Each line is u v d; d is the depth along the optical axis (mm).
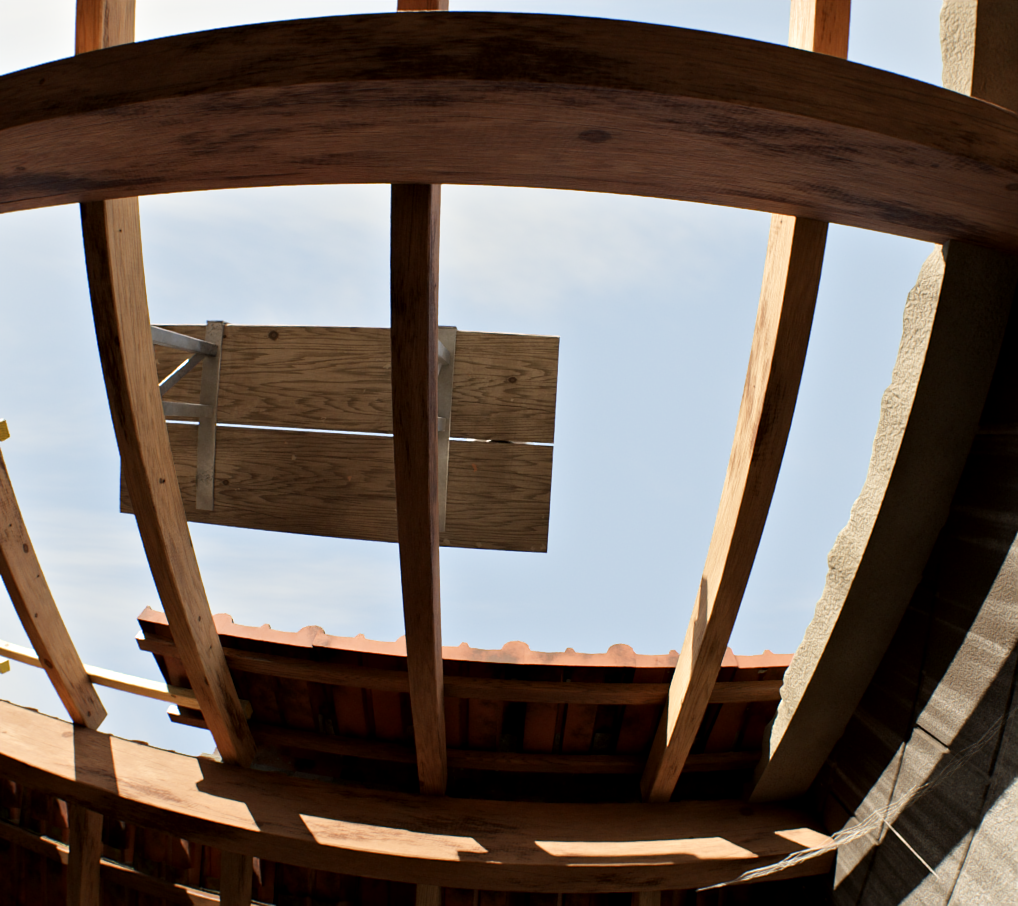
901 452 717
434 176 602
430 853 885
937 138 408
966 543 703
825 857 874
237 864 1006
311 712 1159
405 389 724
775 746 975
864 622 841
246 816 908
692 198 613
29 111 408
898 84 408
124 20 572
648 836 956
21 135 428
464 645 1084
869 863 767
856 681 898
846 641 857
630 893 1118
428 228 645
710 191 588
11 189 550
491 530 1016
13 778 874
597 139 499
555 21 408
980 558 669
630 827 987
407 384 721
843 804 901
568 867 874
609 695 1044
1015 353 621
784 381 707
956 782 624
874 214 576
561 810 1045
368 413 1016
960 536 719
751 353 768
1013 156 408
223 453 1016
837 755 962
